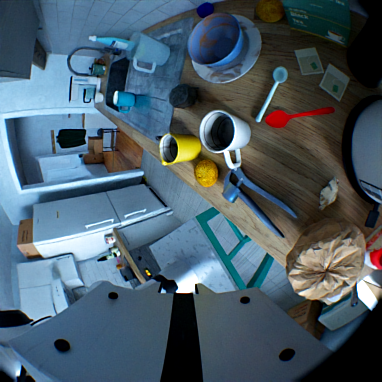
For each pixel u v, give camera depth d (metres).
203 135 0.286
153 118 0.582
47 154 2.773
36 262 1.006
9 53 0.194
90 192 2.147
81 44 0.800
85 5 0.298
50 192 1.724
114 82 1.083
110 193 1.937
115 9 0.355
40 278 0.876
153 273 1.103
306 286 0.093
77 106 1.462
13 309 0.094
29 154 2.487
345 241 0.061
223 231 1.329
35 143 2.487
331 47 0.074
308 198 0.177
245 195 0.276
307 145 0.175
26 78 0.409
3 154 1.104
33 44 0.368
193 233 0.442
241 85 0.269
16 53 0.239
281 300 0.665
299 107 0.176
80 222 1.386
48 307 0.655
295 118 0.188
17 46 0.227
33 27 0.287
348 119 0.089
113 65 0.990
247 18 0.182
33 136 2.395
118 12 0.381
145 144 0.650
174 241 0.534
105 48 0.683
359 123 0.062
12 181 1.294
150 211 1.798
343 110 0.099
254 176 0.279
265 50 0.196
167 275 0.441
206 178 0.355
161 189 2.187
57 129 2.681
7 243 1.110
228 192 0.297
